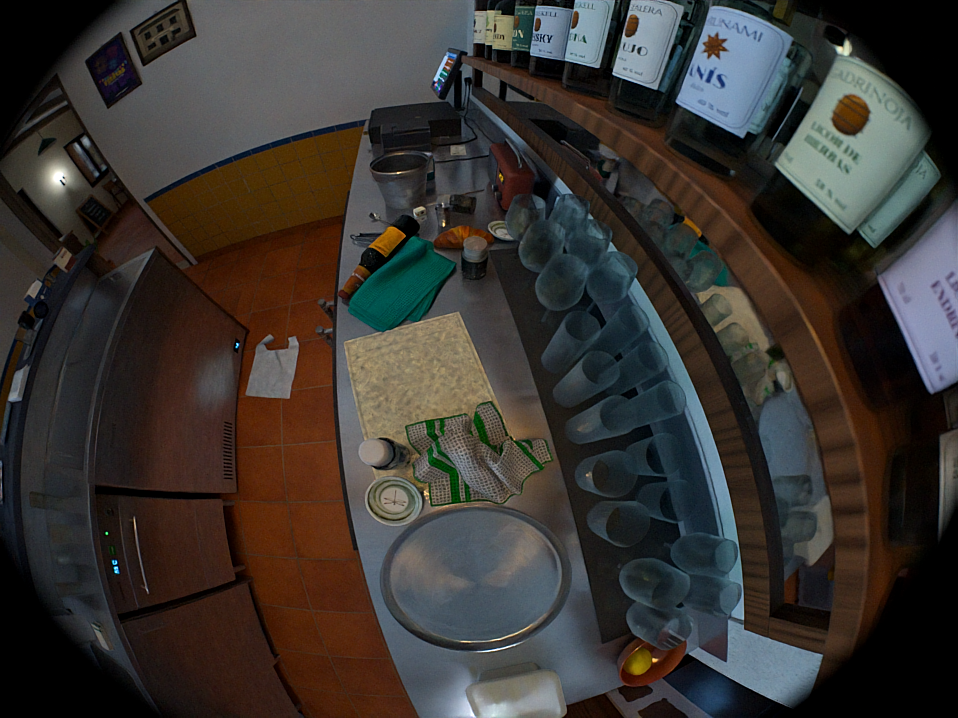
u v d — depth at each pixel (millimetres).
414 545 402
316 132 1340
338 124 1336
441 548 401
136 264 754
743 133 110
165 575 436
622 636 292
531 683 214
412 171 678
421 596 353
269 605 822
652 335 498
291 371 1474
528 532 417
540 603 346
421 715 192
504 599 352
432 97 1310
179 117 822
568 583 353
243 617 641
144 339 742
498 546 404
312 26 686
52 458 312
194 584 535
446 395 535
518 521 427
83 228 2080
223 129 1058
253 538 1011
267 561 959
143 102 576
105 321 607
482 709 179
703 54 84
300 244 1991
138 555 369
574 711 443
